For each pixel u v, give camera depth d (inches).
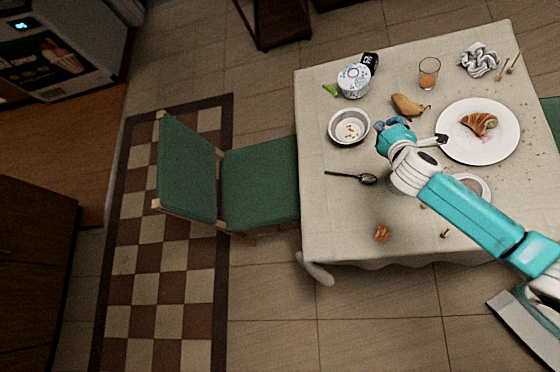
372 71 48.72
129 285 86.13
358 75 46.26
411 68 48.14
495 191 39.03
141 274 86.04
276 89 92.34
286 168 61.18
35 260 81.98
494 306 55.46
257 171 62.95
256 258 77.24
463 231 21.58
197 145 57.79
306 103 52.02
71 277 93.38
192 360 73.96
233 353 71.59
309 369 65.73
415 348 61.06
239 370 69.96
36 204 84.31
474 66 44.83
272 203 59.80
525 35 74.46
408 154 23.19
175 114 101.74
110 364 80.14
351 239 42.60
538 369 54.93
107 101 114.47
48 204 87.59
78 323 87.32
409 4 87.54
